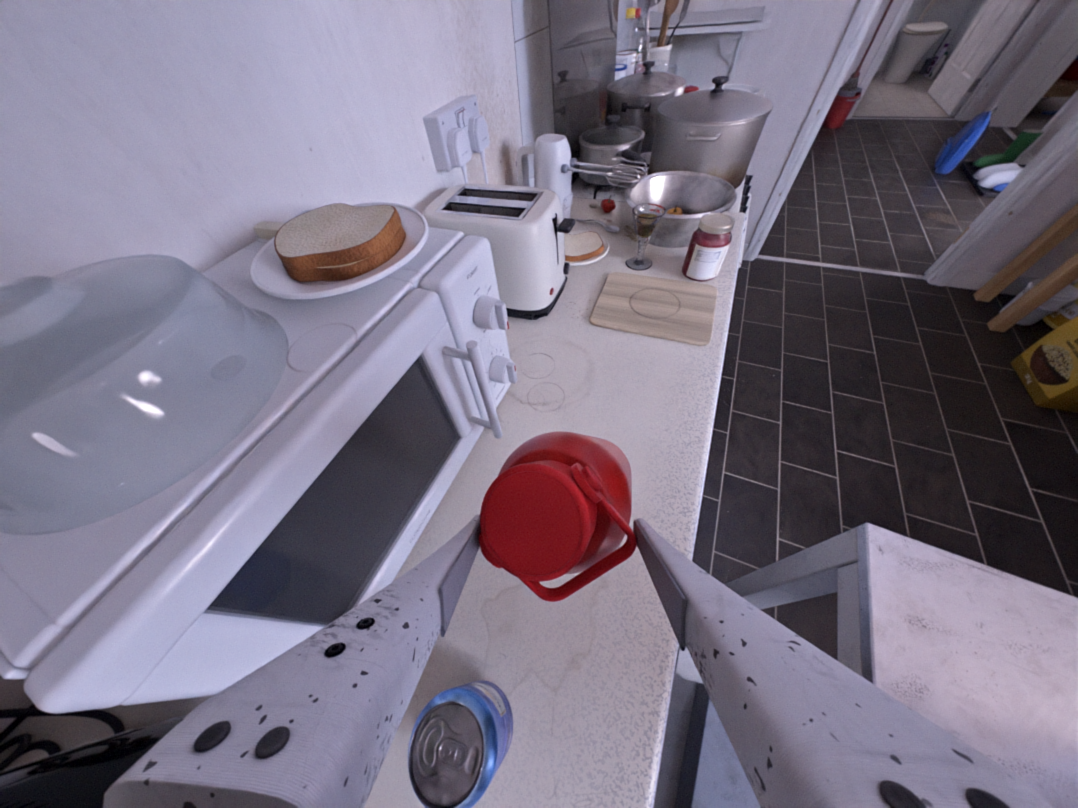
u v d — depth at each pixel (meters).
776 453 1.416
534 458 0.161
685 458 0.470
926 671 0.295
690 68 1.697
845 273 2.064
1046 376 1.416
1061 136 1.424
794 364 1.685
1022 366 1.515
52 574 0.187
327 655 0.071
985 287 1.795
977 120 2.454
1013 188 1.577
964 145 2.518
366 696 0.063
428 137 0.632
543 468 0.128
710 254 0.649
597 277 0.743
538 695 0.335
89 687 0.162
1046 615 0.310
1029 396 1.464
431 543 0.433
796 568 0.468
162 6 0.311
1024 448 1.333
